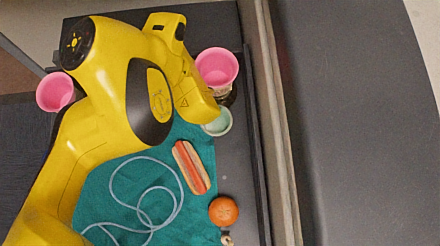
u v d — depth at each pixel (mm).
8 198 1435
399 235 323
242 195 666
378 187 340
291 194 435
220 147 697
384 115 366
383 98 373
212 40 777
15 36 951
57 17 895
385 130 360
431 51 435
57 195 329
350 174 344
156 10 803
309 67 383
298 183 392
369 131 360
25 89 1617
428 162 349
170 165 682
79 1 841
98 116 354
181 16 463
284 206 457
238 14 804
